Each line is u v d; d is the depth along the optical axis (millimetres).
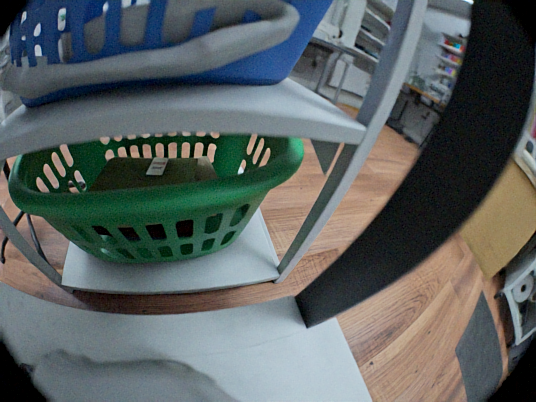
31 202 105
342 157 221
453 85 54
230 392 120
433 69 1731
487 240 598
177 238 282
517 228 363
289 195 737
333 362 162
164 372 56
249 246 454
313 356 168
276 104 157
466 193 58
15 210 268
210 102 130
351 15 1575
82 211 139
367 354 325
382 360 305
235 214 515
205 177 460
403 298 466
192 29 114
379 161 1247
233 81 179
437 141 72
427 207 81
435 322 383
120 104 106
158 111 110
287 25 120
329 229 647
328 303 165
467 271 583
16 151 57
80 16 50
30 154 157
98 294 295
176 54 110
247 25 119
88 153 382
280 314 208
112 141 434
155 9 85
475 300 432
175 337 156
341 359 165
